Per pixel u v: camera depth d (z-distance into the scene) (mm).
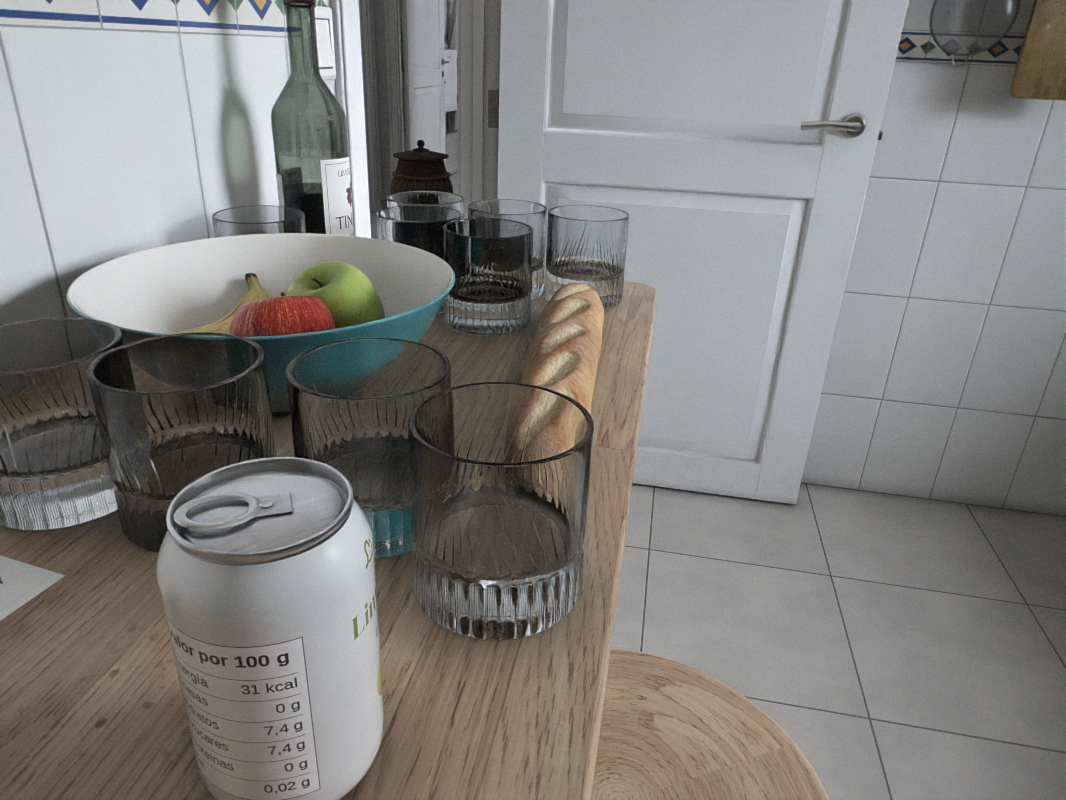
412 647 336
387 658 330
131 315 570
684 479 2180
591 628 352
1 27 503
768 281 1902
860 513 2130
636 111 1797
